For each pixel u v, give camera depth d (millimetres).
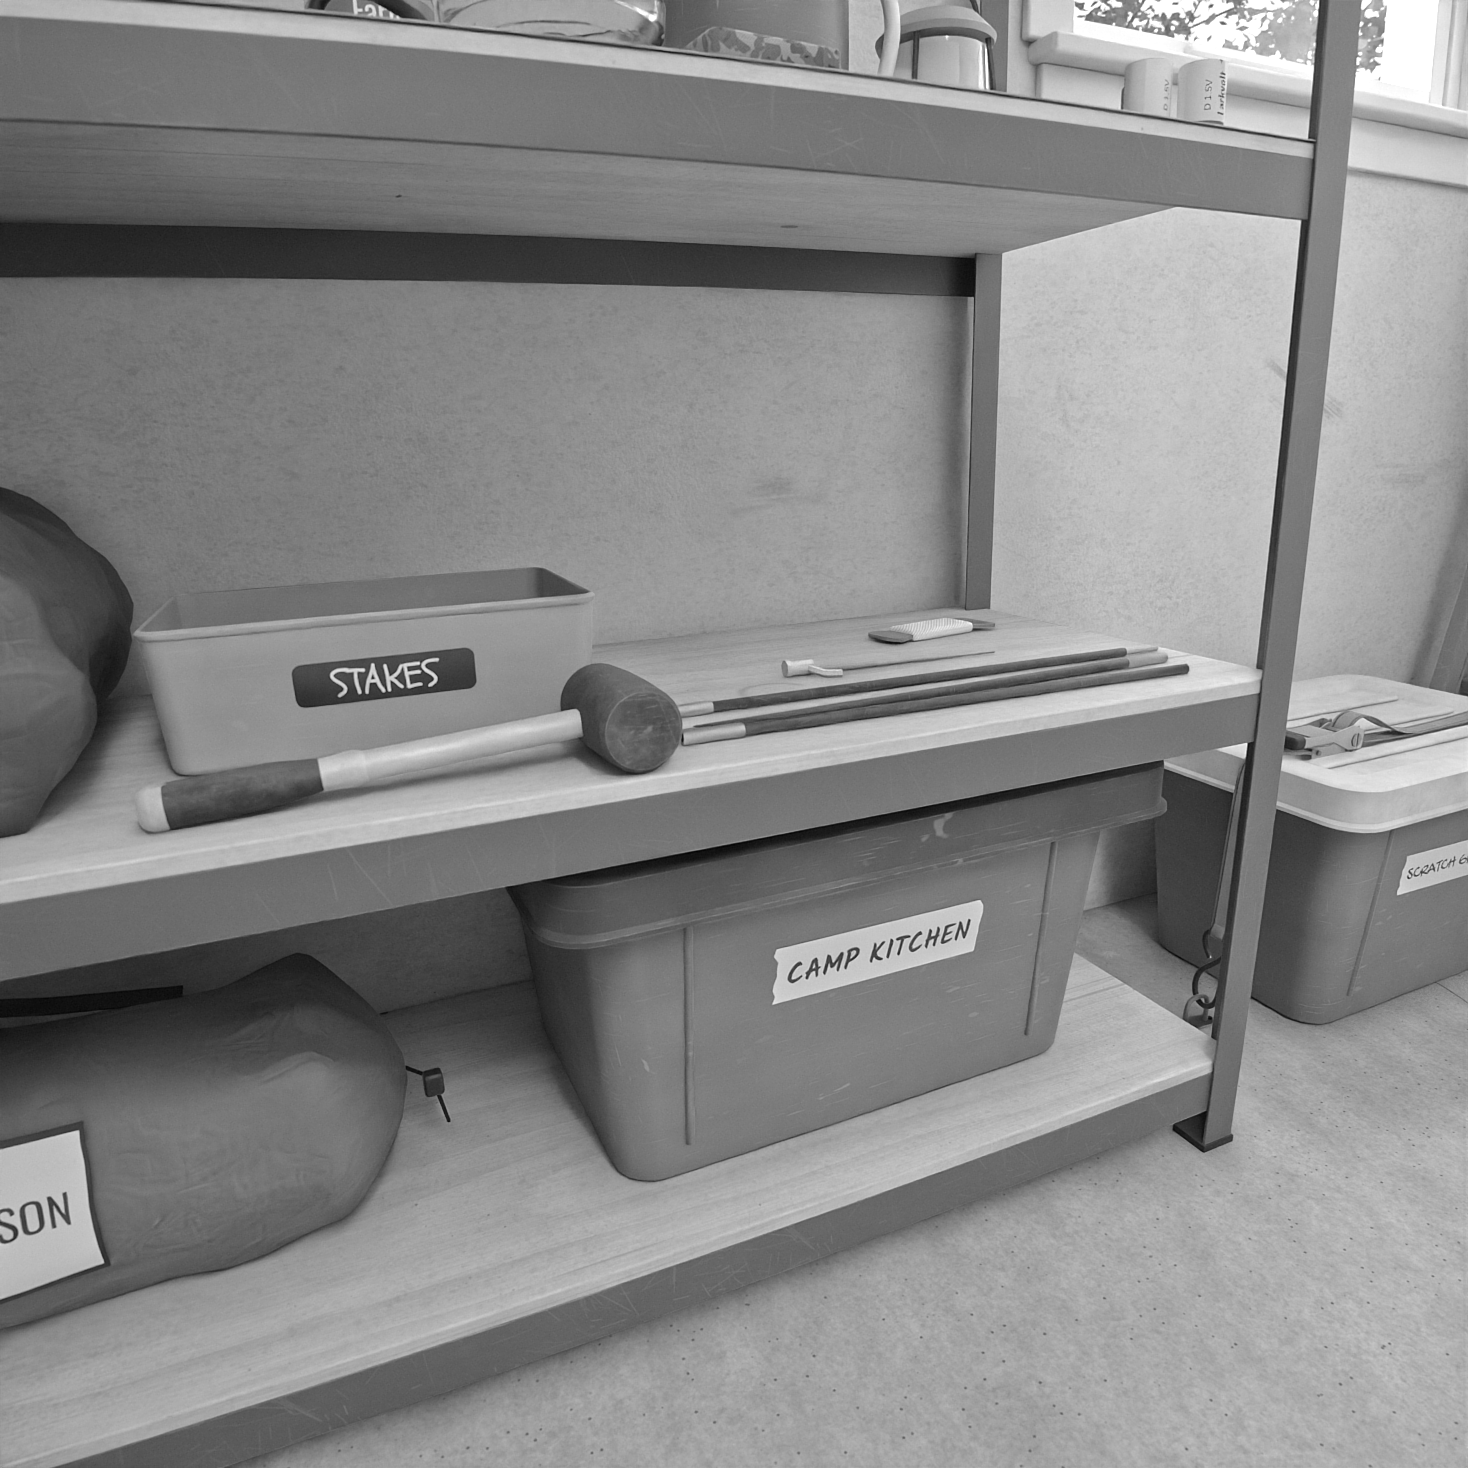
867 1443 690
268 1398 636
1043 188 644
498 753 640
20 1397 623
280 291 881
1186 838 1266
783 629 1118
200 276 842
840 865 737
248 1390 630
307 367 904
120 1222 652
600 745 626
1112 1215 890
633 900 673
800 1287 826
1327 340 772
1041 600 1299
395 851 583
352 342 914
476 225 884
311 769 592
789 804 682
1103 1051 963
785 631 1106
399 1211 785
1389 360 1451
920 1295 814
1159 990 1251
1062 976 934
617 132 535
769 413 1091
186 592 910
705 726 718
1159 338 1274
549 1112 901
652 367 1029
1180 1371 734
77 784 656
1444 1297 783
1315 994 1144
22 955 517
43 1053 681
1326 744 1171
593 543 1049
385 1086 770
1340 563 1512
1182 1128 987
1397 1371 722
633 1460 683
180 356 863
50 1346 662
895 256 1089
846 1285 826
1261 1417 694
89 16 434
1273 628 824
